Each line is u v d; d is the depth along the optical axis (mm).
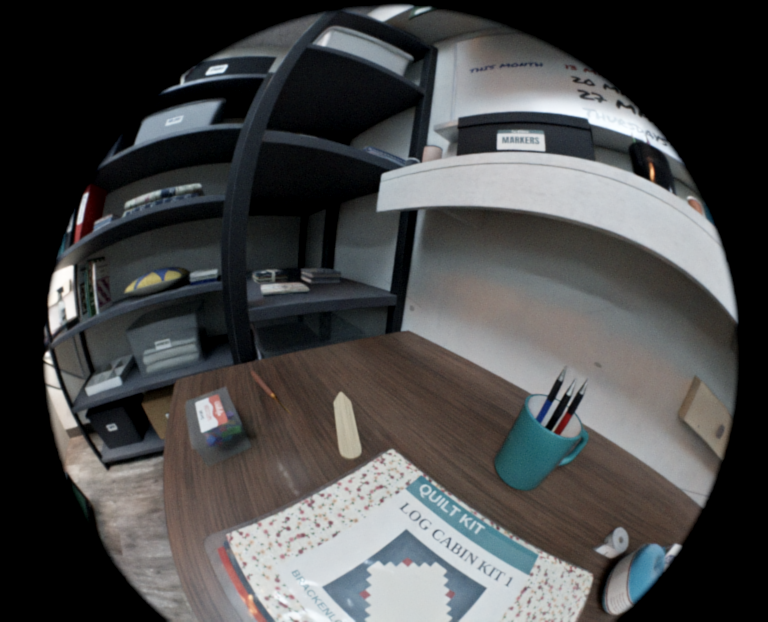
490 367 475
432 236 516
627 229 105
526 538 134
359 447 240
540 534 134
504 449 215
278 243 1110
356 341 528
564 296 312
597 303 261
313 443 236
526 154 164
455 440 270
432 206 311
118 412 403
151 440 594
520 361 413
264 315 391
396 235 613
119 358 504
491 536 118
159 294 494
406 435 271
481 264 435
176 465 139
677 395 122
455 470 224
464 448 257
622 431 233
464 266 470
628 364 224
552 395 189
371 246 716
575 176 129
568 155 129
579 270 274
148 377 559
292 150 276
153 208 296
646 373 191
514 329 412
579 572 59
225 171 647
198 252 787
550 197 170
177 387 252
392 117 463
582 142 99
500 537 116
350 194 656
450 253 490
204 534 92
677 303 111
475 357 502
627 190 80
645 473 148
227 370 333
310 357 426
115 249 319
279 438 231
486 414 326
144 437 577
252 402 276
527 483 182
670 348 139
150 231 487
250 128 174
